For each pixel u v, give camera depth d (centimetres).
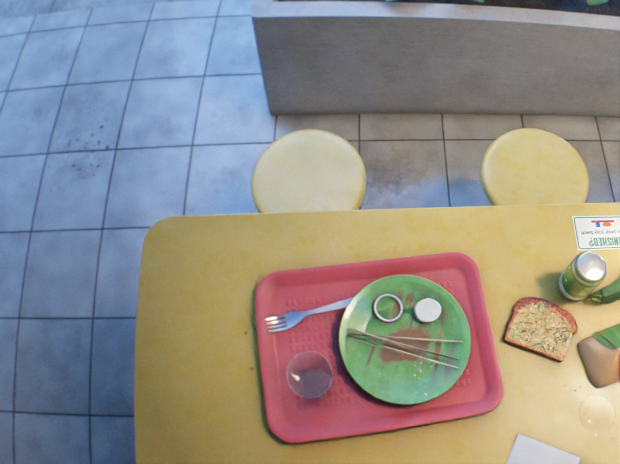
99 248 150.4
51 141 156.3
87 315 141.0
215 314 91.1
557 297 113.4
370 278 102.8
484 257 112.2
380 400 94.3
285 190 135.5
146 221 159.7
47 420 123.3
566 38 186.1
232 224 98.7
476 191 202.3
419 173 198.5
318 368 93.1
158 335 85.9
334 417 90.6
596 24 184.4
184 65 185.9
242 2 204.9
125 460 129.0
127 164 164.3
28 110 156.5
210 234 96.5
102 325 141.8
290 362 91.9
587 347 108.3
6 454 112.9
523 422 101.0
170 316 88.0
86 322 140.1
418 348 97.8
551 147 164.9
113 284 148.0
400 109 203.4
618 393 108.7
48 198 149.0
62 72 167.0
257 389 88.6
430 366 99.0
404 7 164.1
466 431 97.2
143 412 79.6
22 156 149.9
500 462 96.6
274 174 136.1
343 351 93.6
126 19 184.9
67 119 161.5
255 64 195.7
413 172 197.9
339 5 157.4
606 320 114.4
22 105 156.1
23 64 161.6
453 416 95.4
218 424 83.7
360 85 186.4
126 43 181.1
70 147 158.4
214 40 194.1
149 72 180.0
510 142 161.4
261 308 92.4
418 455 92.9
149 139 170.5
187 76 184.6
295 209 134.3
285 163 138.3
